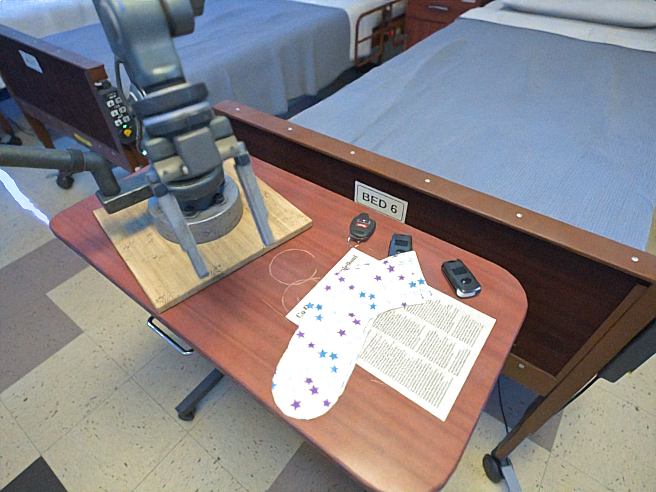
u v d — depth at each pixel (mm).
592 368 666
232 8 2022
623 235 744
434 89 1228
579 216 787
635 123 1058
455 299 554
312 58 1885
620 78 1262
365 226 642
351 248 630
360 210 698
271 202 692
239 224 651
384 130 1044
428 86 1241
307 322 523
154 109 328
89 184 2127
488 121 1077
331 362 481
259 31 1743
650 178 879
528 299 672
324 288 565
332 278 578
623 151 956
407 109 1127
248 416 1223
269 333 518
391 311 540
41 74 1394
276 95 1786
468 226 660
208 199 609
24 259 1726
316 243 639
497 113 1112
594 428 1184
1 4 2180
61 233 664
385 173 697
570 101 1158
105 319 1492
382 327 521
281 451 1149
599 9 1679
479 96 1193
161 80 331
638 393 1260
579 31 1593
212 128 363
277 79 1748
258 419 1216
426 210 696
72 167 504
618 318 584
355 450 414
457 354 492
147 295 554
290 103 2811
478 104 1153
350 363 481
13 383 1311
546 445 1152
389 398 453
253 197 412
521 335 731
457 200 639
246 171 401
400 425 431
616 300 574
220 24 1825
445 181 677
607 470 1103
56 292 1590
